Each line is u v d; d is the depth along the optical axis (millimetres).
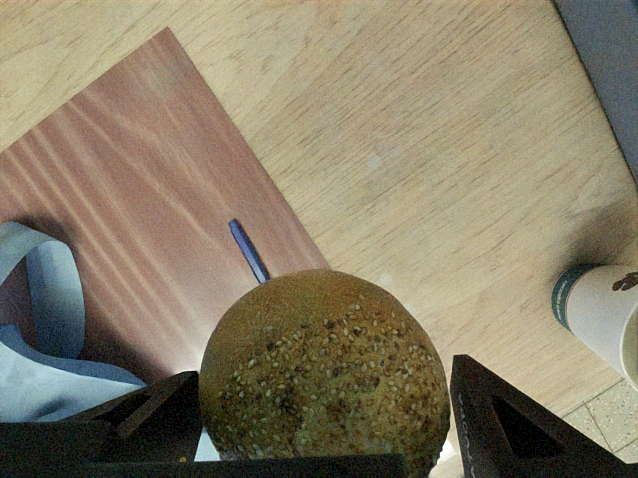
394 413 97
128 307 303
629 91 250
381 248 299
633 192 295
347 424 96
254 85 282
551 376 316
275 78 281
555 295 298
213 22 275
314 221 296
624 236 300
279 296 108
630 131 267
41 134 283
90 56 277
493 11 276
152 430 92
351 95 283
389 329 103
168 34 275
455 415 120
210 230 295
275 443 98
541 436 94
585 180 294
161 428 96
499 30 278
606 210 297
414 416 100
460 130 288
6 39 275
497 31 278
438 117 286
